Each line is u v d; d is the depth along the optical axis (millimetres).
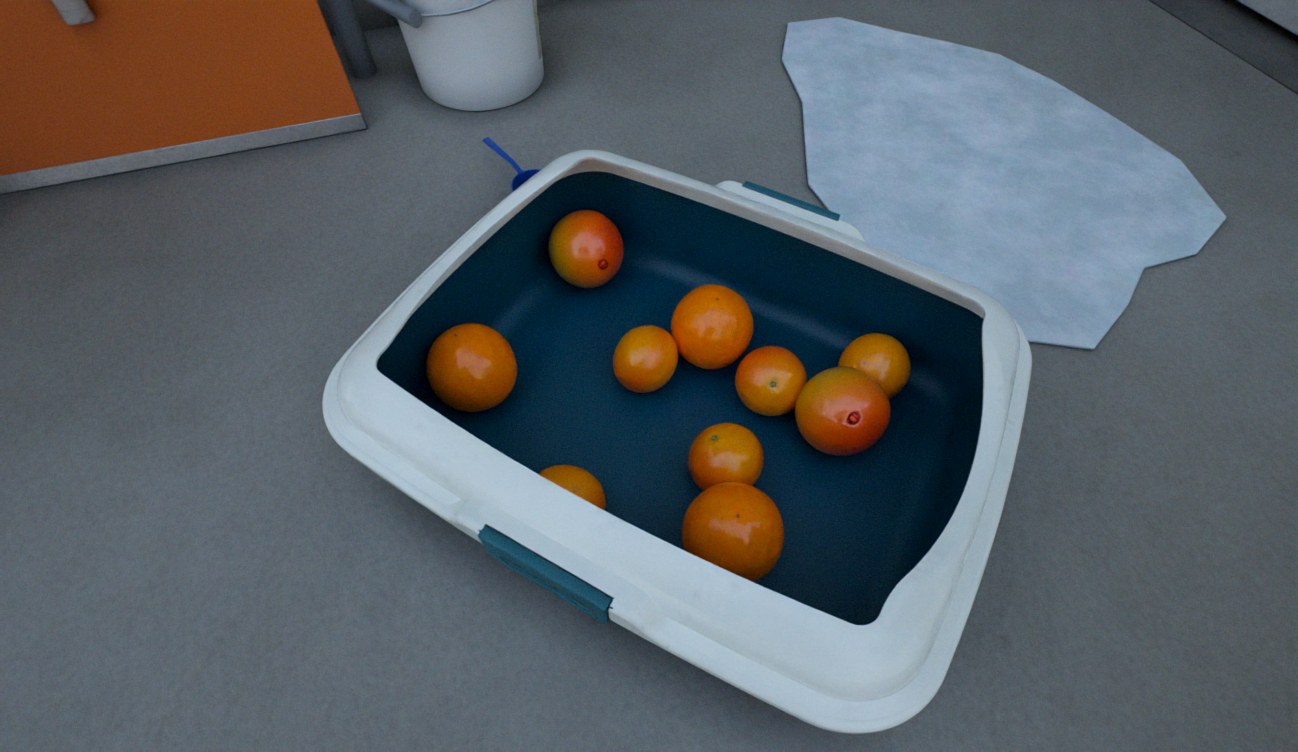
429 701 453
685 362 623
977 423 527
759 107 872
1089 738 449
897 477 558
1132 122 873
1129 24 1026
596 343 634
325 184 762
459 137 819
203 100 744
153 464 551
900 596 363
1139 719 457
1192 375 631
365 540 518
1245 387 625
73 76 689
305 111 787
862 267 578
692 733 445
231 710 447
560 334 639
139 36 686
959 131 843
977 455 432
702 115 859
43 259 683
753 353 562
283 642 473
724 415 590
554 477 485
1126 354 644
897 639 353
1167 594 508
